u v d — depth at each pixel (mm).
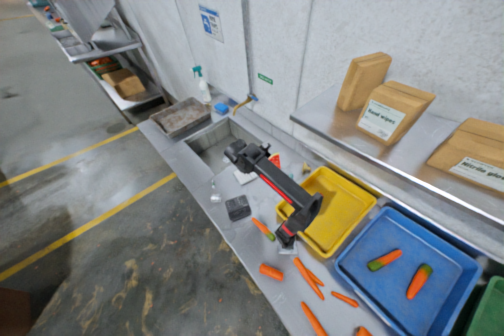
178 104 1632
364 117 594
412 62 622
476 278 761
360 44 692
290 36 874
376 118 567
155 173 2396
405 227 916
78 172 2506
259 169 569
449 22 538
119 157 2617
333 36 742
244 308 1508
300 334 734
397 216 918
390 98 517
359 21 664
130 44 2549
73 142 2862
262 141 1355
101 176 2436
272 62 1030
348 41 714
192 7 1341
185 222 1960
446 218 816
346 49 731
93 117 3209
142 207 2116
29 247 1976
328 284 812
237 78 1364
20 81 4018
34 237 2032
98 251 1879
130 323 1535
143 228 1967
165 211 2059
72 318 1601
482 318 743
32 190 2389
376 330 732
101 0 2298
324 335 706
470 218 756
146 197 2190
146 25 2191
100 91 3695
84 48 2401
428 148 567
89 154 2691
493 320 740
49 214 2173
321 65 831
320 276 830
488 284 750
